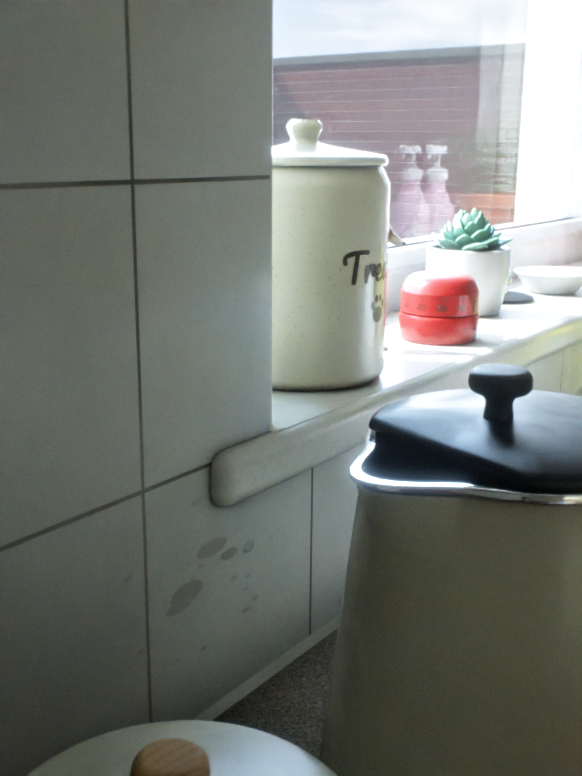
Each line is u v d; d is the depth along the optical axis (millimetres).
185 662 521
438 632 327
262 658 585
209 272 487
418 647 332
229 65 475
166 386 473
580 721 321
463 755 328
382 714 345
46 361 407
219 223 487
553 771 323
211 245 485
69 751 287
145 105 432
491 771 325
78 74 397
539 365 906
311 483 600
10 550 407
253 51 488
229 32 471
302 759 283
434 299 782
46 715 440
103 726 474
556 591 313
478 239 913
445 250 911
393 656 339
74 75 396
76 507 435
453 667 326
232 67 477
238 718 545
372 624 346
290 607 603
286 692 572
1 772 423
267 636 586
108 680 472
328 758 385
